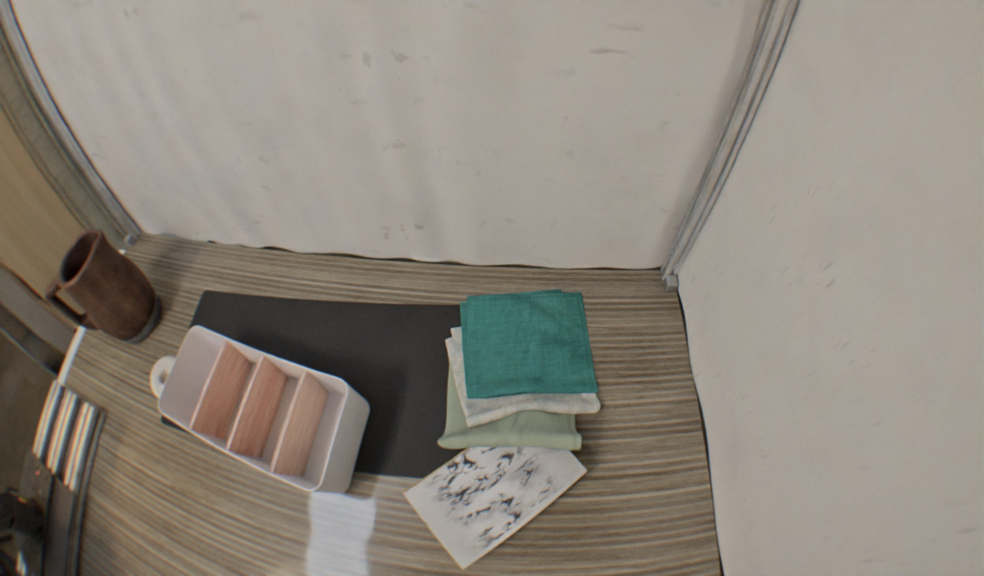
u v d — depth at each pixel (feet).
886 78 0.638
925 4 0.502
